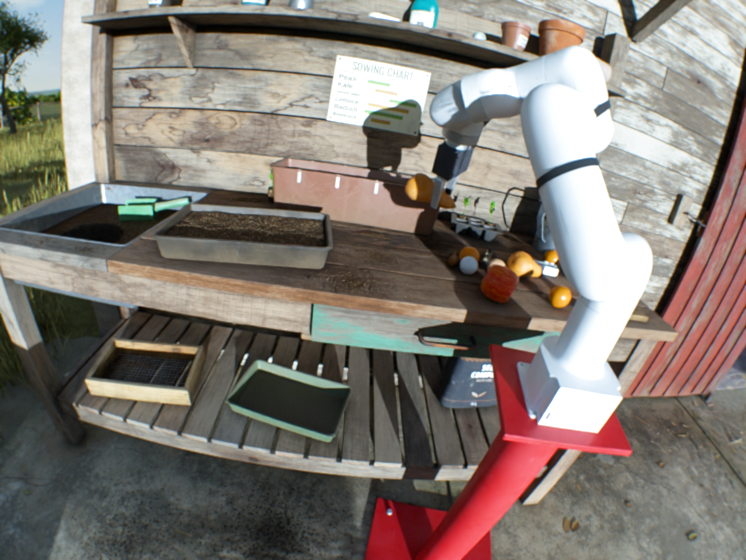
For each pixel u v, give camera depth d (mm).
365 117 1041
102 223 899
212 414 989
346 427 1051
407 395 1224
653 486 1146
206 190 1107
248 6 736
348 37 927
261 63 954
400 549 904
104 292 664
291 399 1113
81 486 831
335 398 1154
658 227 1263
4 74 7780
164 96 979
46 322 1528
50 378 838
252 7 738
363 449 983
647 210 1228
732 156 1038
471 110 502
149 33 877
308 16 759
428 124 1054
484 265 872
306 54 948
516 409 466
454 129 593
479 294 716
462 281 764
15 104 10411
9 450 814
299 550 864
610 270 314
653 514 1016
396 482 1146
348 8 886
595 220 317
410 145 1085
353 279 685
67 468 864
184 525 845
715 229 1195
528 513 1058
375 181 922
